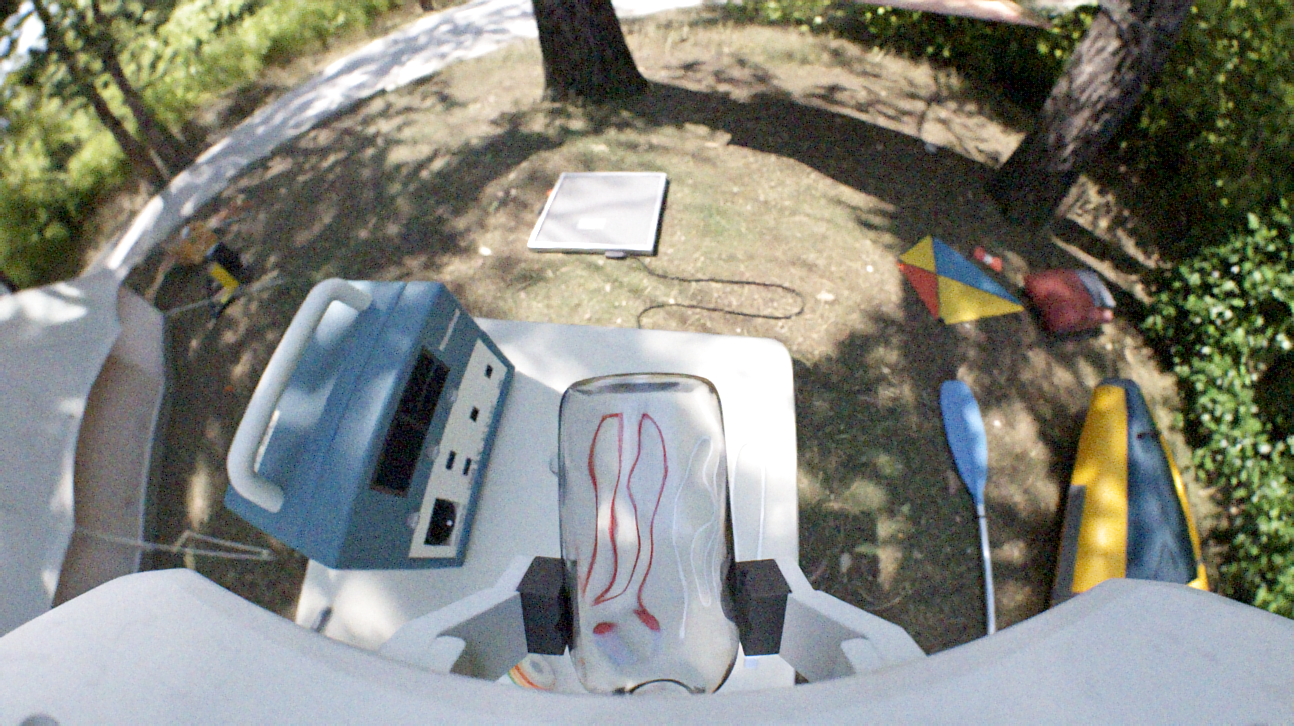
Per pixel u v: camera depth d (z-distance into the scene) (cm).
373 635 28.4
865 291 138.9
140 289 172.7
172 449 100.6
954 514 93.5
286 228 183.0
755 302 136.3
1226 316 69.7
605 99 227.8
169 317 149.1
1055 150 128.8
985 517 89.0
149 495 81.7
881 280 141.8
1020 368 118.2
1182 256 96.2
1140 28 64.9
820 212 163.9
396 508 24.0
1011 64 295.5
